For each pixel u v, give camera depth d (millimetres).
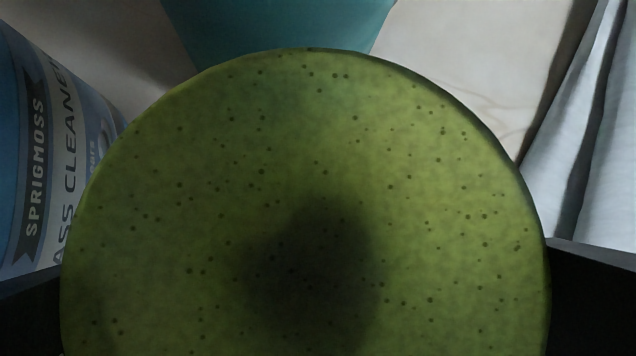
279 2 100
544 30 277
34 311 80
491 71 272
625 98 258
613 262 79
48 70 163
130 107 255
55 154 158
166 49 259
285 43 121
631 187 253
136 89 256
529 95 272
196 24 123
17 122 136
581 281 85
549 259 97
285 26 111
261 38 118
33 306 80
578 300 87
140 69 257
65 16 257
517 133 269
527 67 274
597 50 266
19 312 76
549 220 263
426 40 271
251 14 106
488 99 270
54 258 163
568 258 89
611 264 77
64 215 165
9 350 73
